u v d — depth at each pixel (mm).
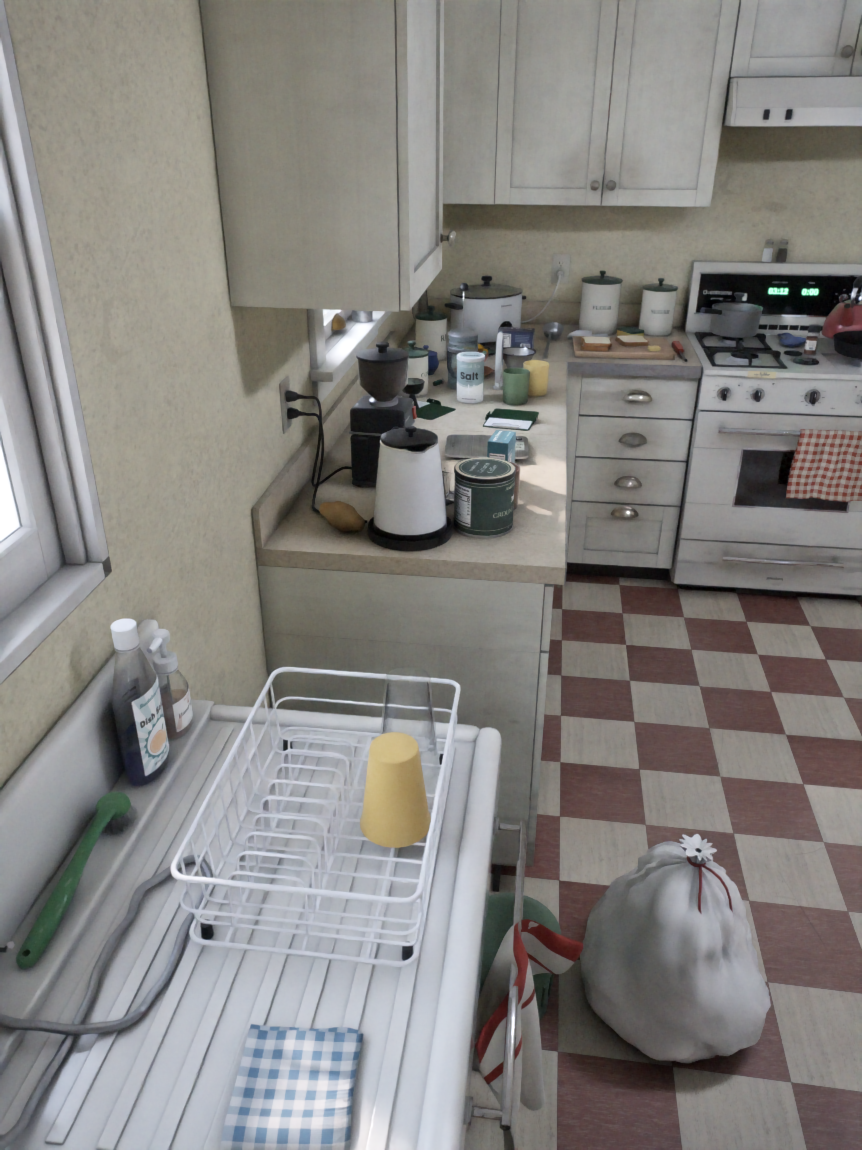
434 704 1986
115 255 1203
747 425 3223
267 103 1474
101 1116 845
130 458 1282
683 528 3435
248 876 1053
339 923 1037
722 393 3174
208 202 1507
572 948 1186
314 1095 852
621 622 3380
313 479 2106
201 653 1604
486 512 1881
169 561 1439
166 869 1096
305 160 1506
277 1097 850
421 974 980
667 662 3138
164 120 1325
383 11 1393
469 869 1095
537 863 2305
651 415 3296
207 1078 877
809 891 2230
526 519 1997
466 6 3039
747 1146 1688
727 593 3584
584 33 3035
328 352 2356
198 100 1442
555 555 1837
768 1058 1842
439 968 987
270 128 1490
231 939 1020
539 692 1936
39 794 1045
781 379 3138
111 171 1180
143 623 1329
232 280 1614
